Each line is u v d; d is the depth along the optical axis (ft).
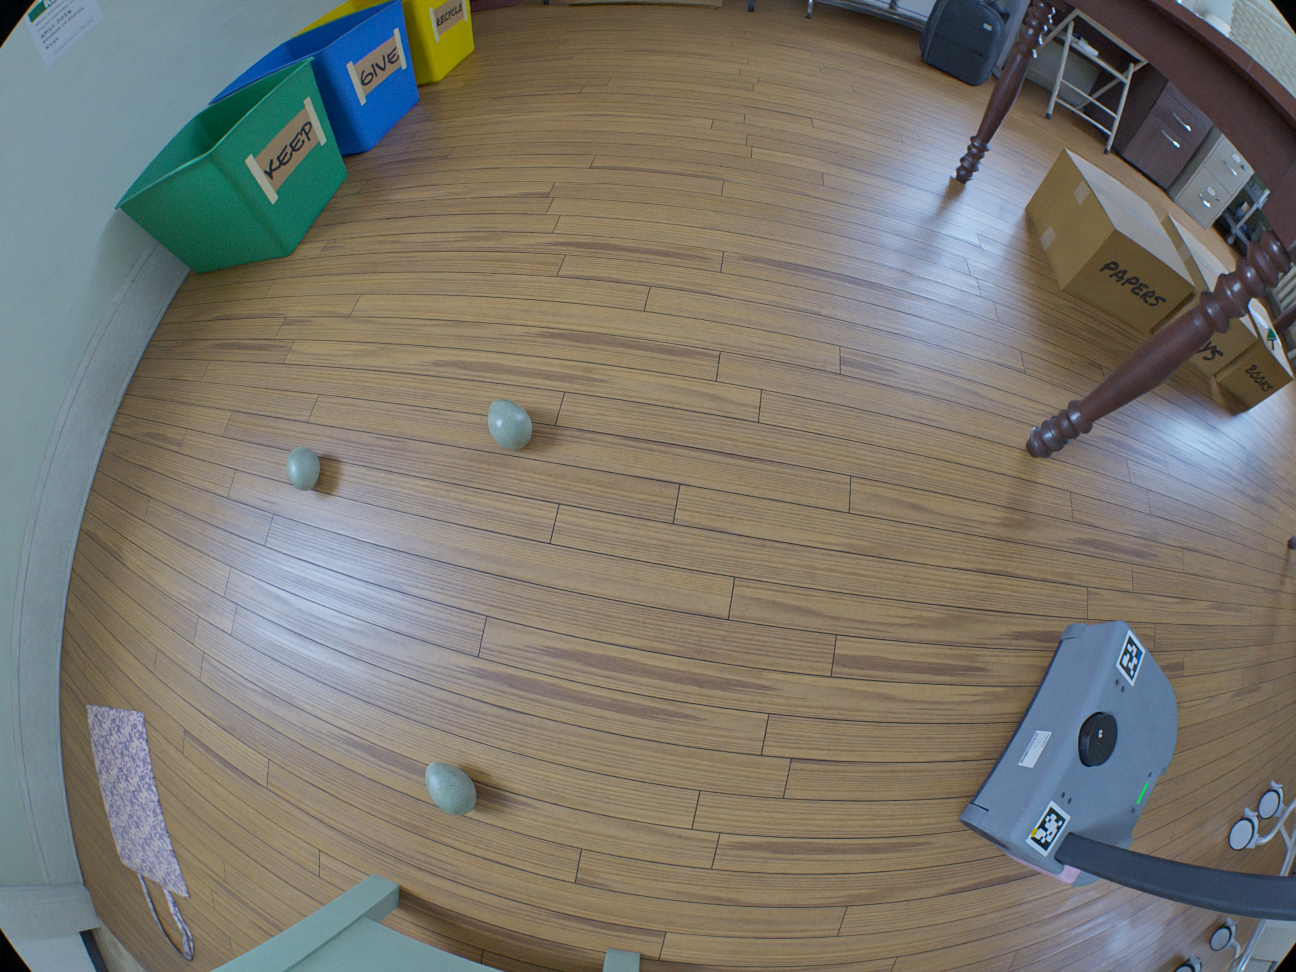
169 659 1.838
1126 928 1.089
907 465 2.205
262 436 2.299
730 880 1.609
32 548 1.511
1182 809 1.359
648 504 2.152
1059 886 1.389
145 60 1.142
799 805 1.718
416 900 1.531
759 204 2.799
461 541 2.101
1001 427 2.278
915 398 2.327
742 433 2.260
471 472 2.208
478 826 1.686
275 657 1.896
